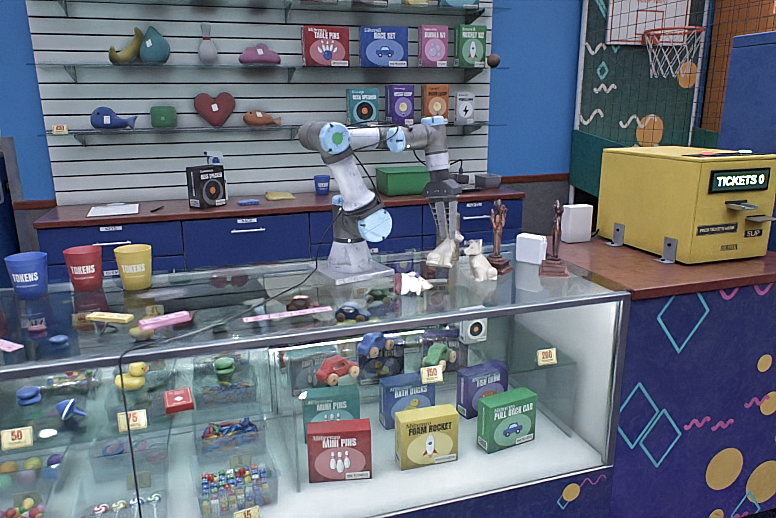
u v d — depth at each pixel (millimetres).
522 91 3664
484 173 3670
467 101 3364
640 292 1499
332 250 1634
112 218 2651
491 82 3587
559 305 1445
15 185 2952
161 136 3060
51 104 2876
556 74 3706
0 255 3022
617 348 1538
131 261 1505
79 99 2921
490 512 1539
